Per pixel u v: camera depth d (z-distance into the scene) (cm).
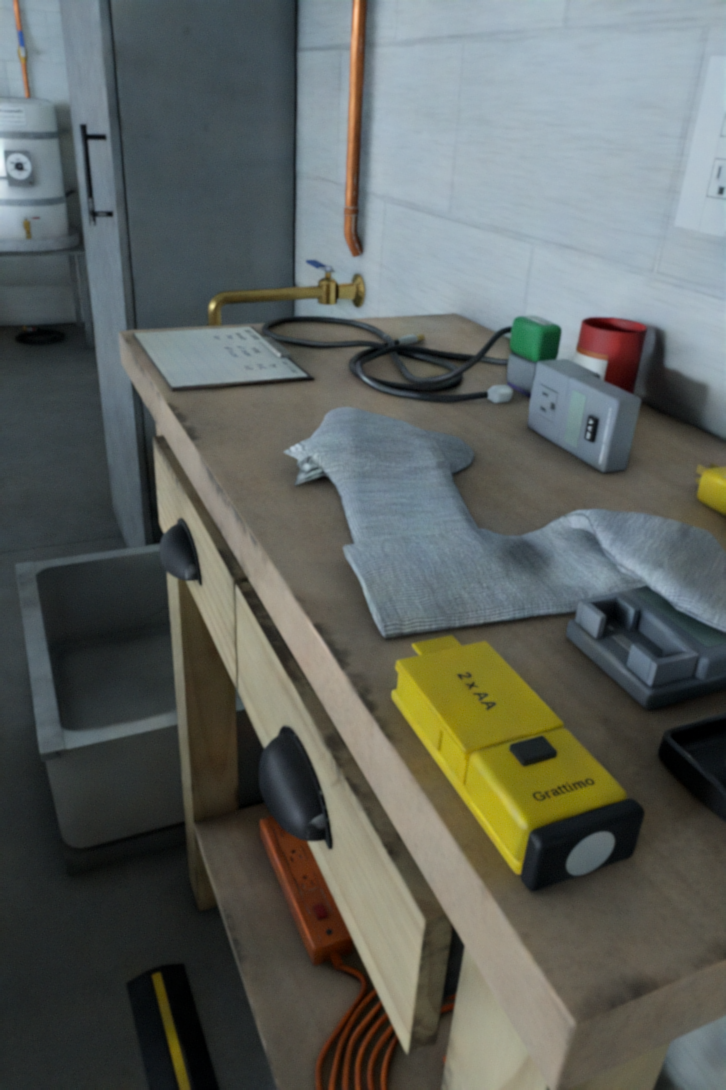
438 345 97.1
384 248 130.3
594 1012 26.4
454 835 32.5
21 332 428.2
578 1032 26.2
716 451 70.8
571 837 29.5
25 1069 110.3
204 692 112.6
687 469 67.0
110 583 178.5
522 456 67.7
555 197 90.4
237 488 59.7
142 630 186.4
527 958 28.1
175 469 84.5
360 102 126.7
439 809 33.6
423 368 88.5
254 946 105.5
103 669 174.7
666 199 76.0
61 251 382.1
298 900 107.8
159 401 77.8
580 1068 27.6
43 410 329.2
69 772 127.5
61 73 396.7
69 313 447.4
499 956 30.0
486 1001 38.6
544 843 29.1
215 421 71.5
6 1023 115.5
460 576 47.5
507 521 57.1
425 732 36.4
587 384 65.7
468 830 32.7
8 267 425.8
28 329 427.5
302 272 165.3
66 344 412.7
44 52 390.4
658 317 79.1
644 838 32.8
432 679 37.1
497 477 63.7
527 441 70.8
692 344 75.7
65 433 308.9
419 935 40.2
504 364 90.4
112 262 165.0
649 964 28.0
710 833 33.2
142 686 170.5
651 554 47.8
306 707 52.7
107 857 139.0
